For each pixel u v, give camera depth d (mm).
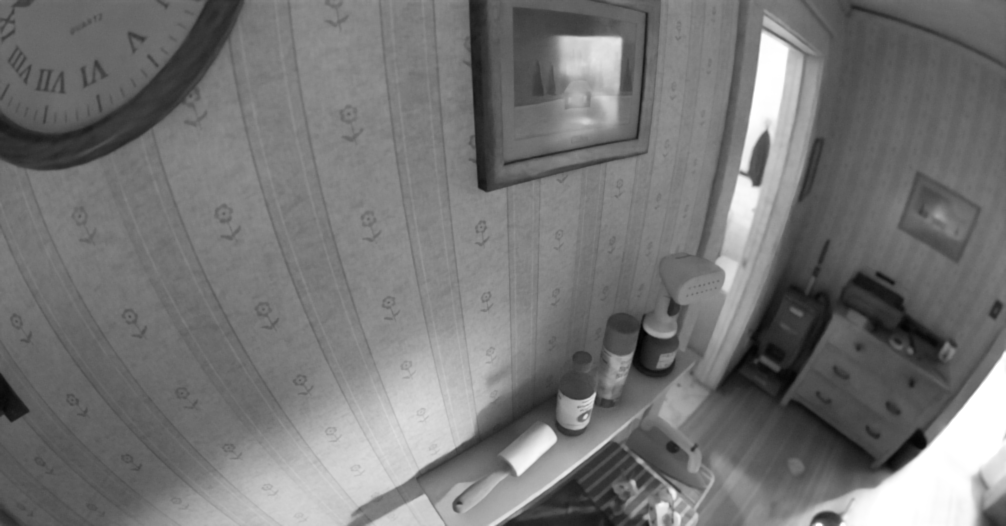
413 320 442
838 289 1837
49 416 172
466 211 416
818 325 1821
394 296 409
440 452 611
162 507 301
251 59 212
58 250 156
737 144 745
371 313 400
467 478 604
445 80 324
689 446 884
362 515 565
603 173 528
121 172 179
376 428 488
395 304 415
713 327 2292
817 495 1477
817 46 901
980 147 785
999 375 1650
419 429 546
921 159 1135
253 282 299
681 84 544
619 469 969
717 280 619
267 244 293
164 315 249
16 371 136
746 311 1823
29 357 148
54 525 173
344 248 345
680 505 856
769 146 1889
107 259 194
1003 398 1429
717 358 2092
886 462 1494
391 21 264
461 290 468
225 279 279
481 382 585
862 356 1484
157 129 187
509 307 540
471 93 347
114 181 177
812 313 1805
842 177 1601
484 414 635
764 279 1676
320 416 417
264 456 385
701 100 602
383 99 299
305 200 299
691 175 699
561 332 659
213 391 310
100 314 202
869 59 1169
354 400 440
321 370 390
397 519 639
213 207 247
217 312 285
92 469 220
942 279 1195
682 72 531
